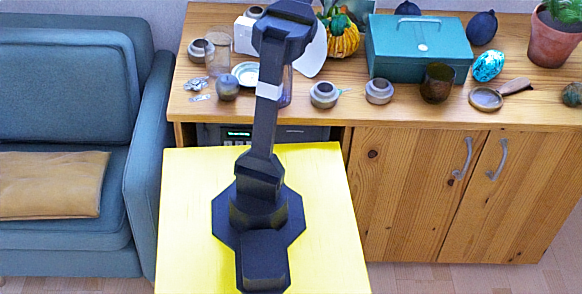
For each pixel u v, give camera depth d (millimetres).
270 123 1104
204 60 1537
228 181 1351
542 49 1558
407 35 1519
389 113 1446
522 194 1687
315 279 1187
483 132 1501
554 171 1615
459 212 1746
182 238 1239
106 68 1564
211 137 1586
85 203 1518
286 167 1389
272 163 1147
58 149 1728
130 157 1503
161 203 1299
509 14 1770
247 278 1120
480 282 1984
